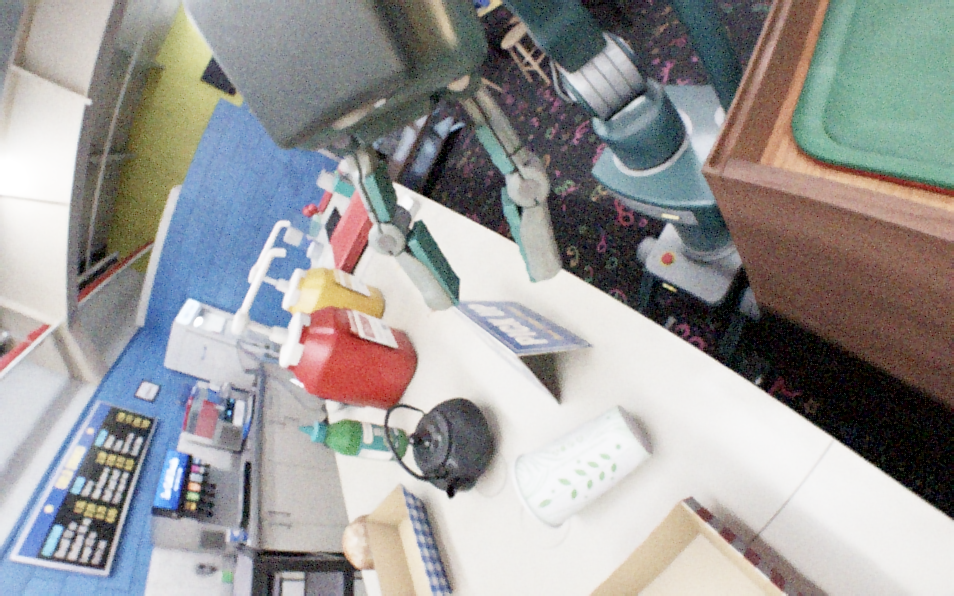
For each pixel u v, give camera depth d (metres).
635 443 0.237
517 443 0.386
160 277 3.233
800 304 0.314
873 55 0.159
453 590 0.363
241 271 3.656
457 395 0.504
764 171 0.197
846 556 0.121
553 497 0.256
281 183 3.472
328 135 0.077
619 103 0.457
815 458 0.161
